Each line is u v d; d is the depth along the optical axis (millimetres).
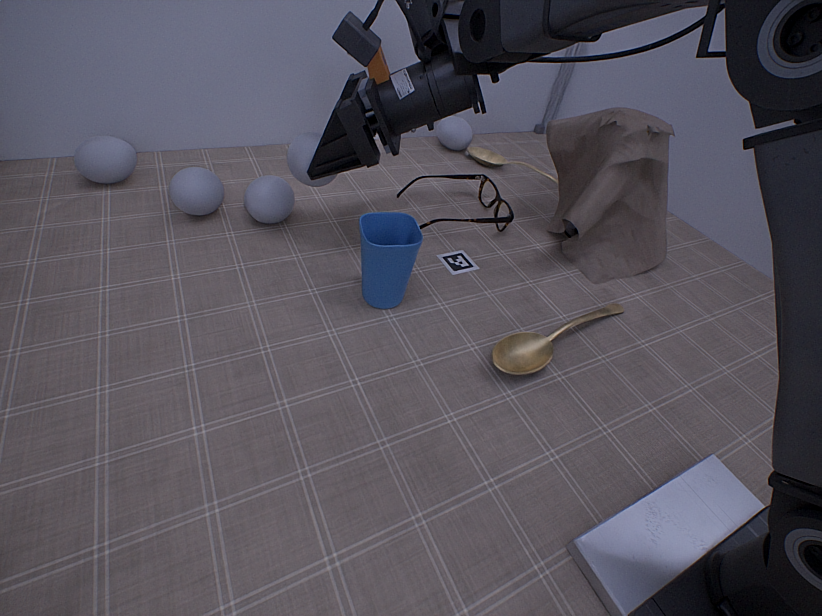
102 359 395
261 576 290
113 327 423
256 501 325
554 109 997
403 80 438
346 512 329
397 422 393
